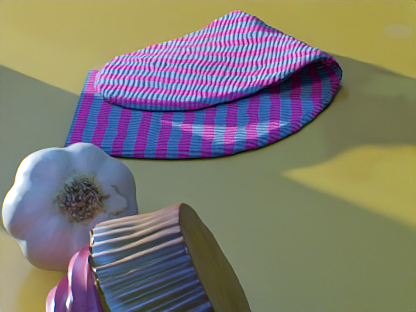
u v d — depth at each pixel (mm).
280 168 502
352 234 464
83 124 527
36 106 548
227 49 573
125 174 442
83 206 431
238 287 390
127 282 346
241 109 535
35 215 427
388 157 507
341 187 490
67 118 538
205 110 535
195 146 511
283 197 485
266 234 465
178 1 633
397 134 522
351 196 485
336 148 514
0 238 466
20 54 589
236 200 484
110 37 601
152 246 351
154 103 534
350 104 544
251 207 480
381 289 436
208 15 619
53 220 427
